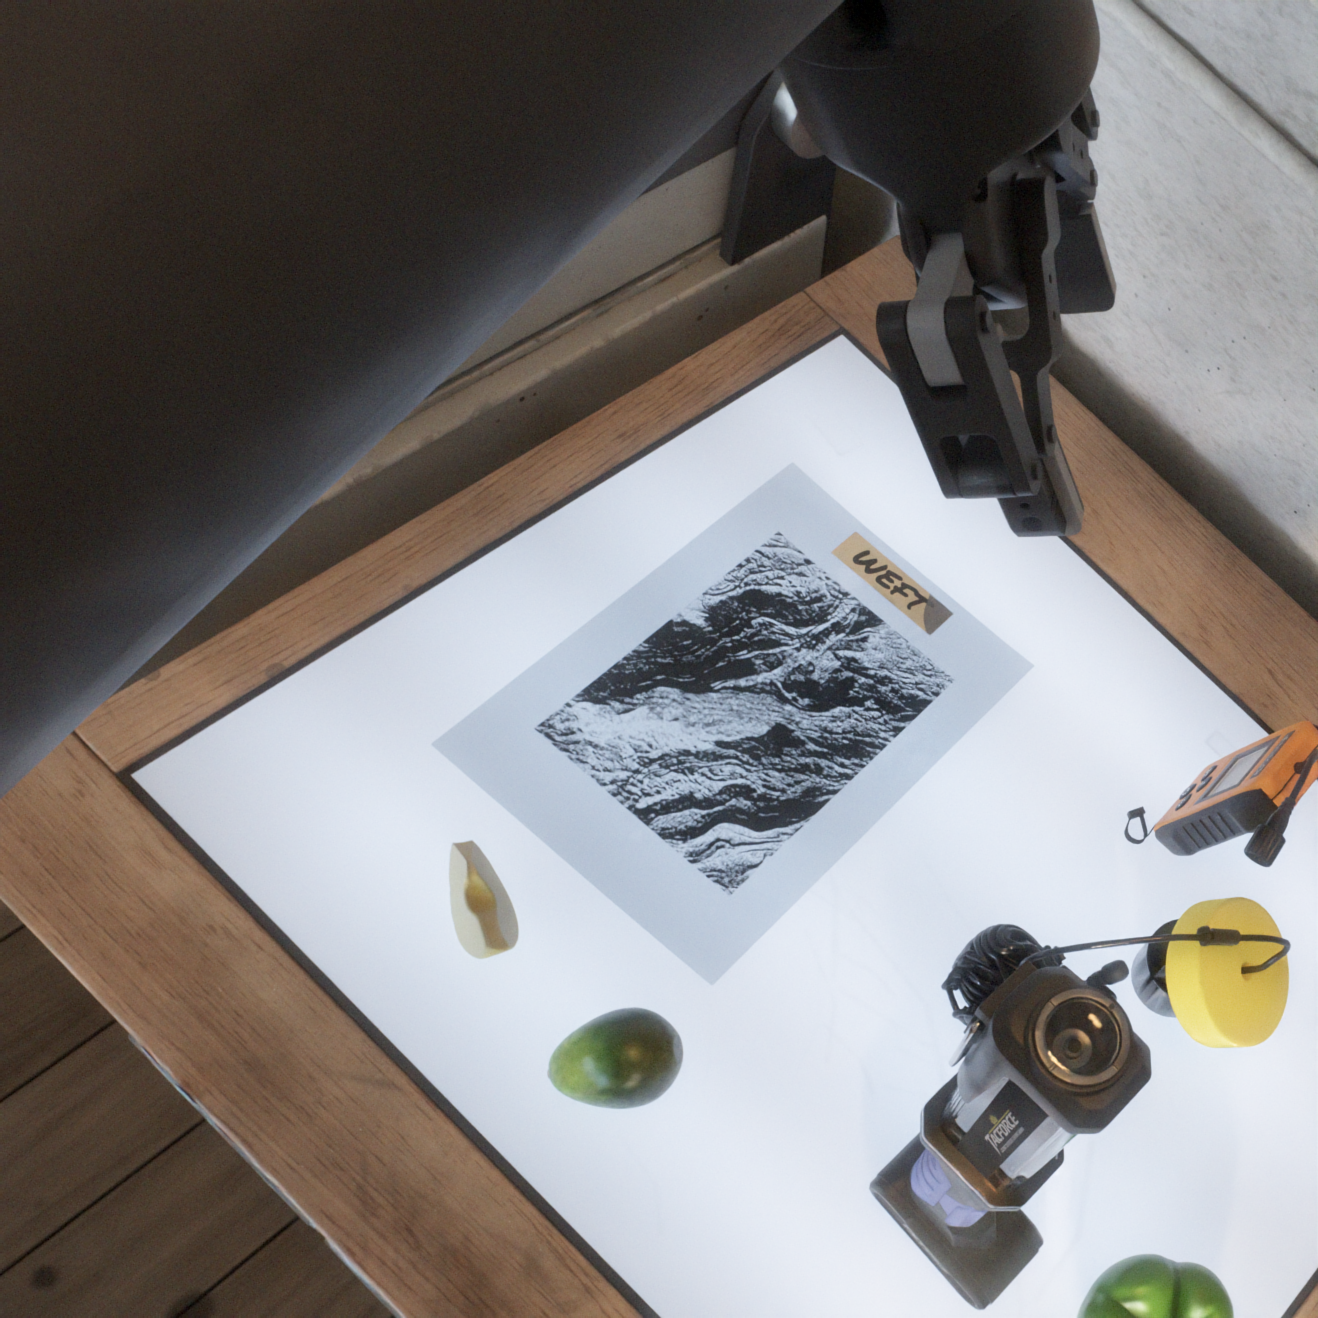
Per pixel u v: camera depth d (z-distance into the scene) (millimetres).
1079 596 995
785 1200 782
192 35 93
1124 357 1082
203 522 116
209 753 788
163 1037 727
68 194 92
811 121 336
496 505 896
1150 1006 881
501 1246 734
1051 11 319
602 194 129
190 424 107
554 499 909
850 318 1033
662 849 840
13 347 95
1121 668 982
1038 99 329
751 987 823
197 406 107
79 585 109
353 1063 748
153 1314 1419
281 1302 1454
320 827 790
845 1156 801
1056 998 505
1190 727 979
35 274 93
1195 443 1091
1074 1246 818
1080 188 425
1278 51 835
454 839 808
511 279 127
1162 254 992
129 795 768
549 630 873
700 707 881
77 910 739
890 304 339
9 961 1504
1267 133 857
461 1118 752
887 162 333
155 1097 1493
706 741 874
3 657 108
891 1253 787
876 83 314
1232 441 1063
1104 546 1018
